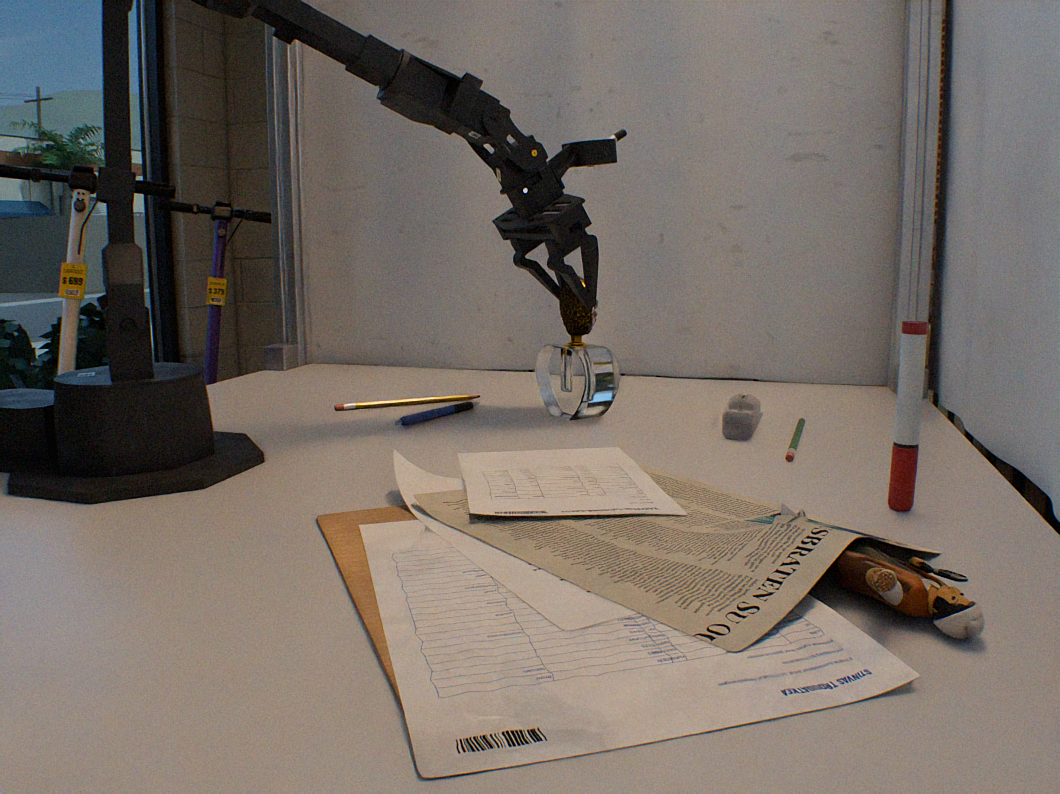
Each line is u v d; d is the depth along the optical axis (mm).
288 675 365
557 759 306
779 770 296
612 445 784
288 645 393
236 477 677
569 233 794
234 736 317
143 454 652
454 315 1242
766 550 455
